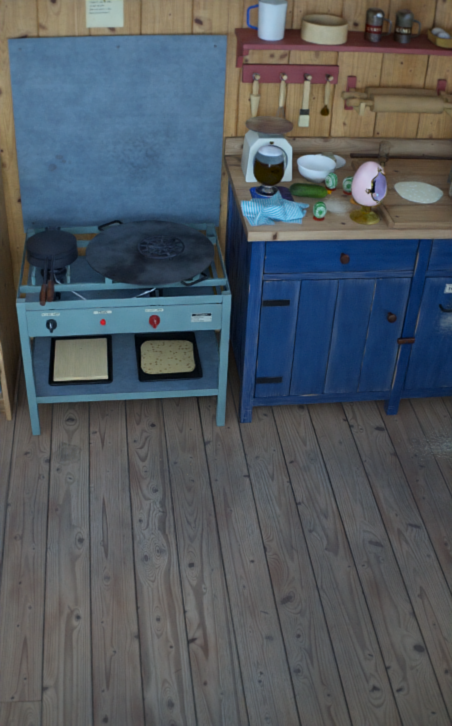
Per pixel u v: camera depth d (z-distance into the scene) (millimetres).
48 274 2952
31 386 2959
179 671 2337
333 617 2508
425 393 3236
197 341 3327
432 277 2915
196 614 2499
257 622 2485
